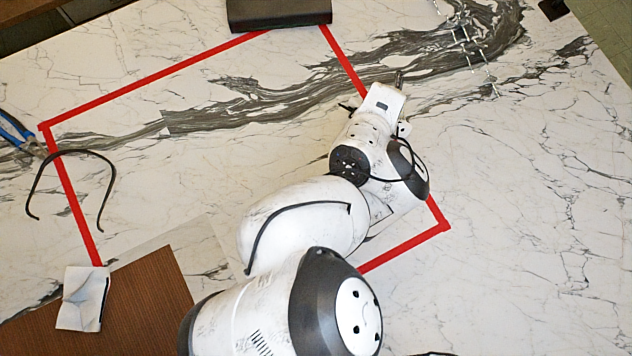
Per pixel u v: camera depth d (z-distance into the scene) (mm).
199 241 1020
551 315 981
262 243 464
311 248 433
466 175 1066
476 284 998
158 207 1040
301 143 1085
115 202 1043
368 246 1019
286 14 1122
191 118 1100
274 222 464
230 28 1139
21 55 1145
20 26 2092
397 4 1192
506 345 964
